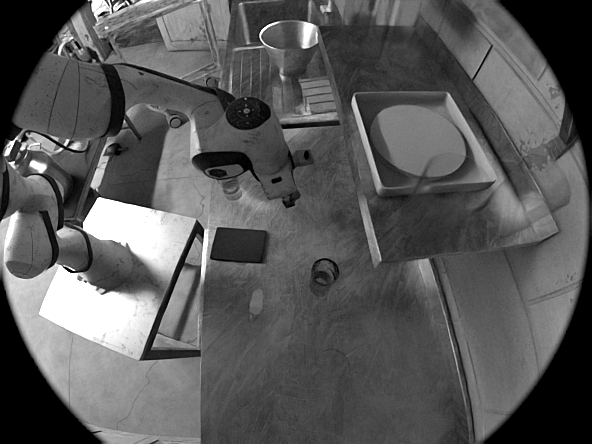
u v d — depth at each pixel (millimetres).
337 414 552
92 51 2684
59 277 786
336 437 529
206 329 645
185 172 1996
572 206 282
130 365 1366
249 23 1629
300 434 534
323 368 600
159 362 1379
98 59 2793
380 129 426
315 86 1086
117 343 696
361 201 398
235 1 1527
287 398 571
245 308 669
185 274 1621
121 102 330
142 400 1280
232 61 1188
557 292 311
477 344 495
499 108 399
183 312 1512
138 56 2840
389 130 425
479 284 491
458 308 567
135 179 1976
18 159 1098
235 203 817
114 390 1297
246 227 777
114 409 1246
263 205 812
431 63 541
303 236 761
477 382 490
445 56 515
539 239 339
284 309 666
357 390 575
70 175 1451
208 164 445
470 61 449
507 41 108
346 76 513
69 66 276
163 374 1349
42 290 1558
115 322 724
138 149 2124
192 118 475
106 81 315
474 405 488
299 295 682
